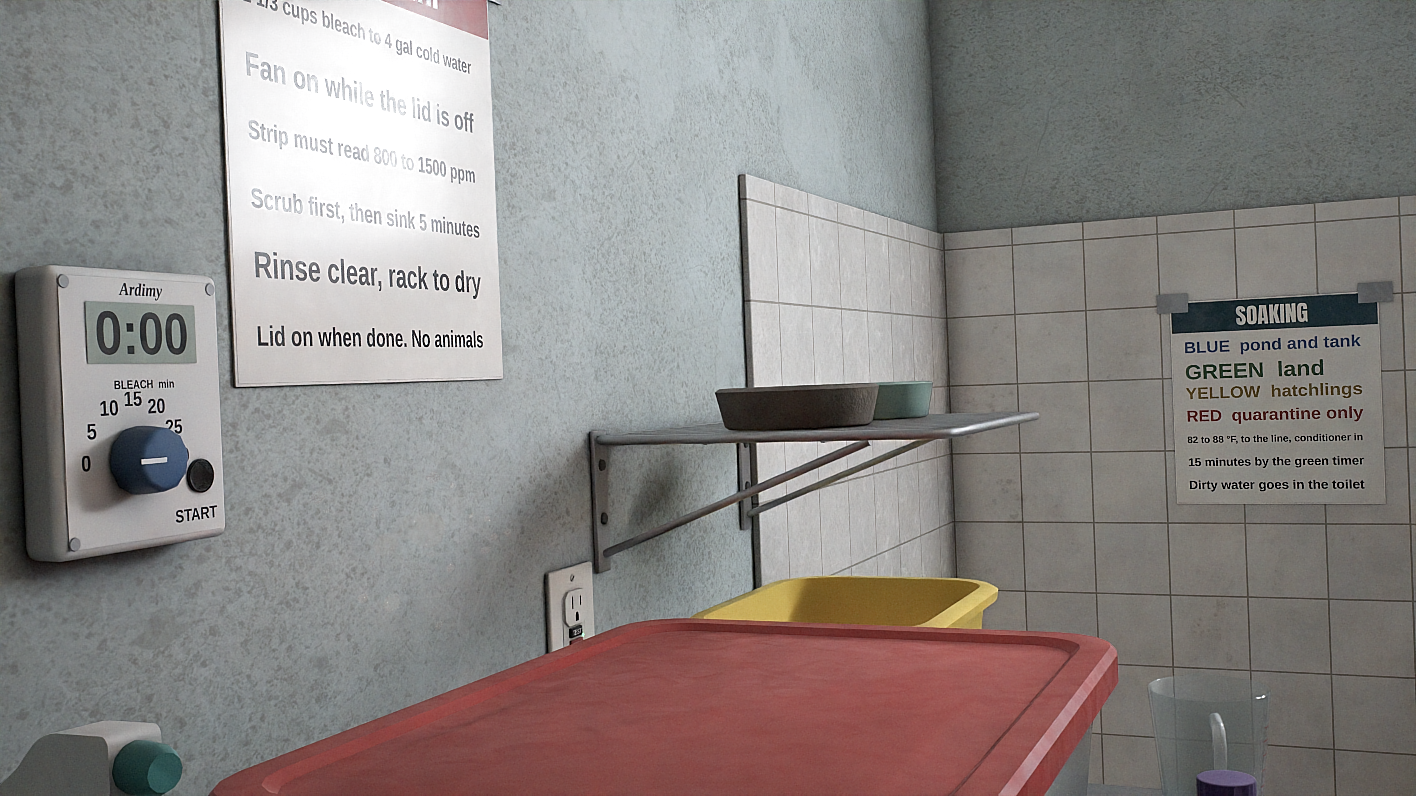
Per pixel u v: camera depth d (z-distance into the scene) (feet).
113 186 2.358
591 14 3.923
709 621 3.491
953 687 2.690
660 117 4.309
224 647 2.557
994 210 7.188
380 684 2.967
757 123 5.044
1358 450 6.482
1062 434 7.045
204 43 2.561
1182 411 6.798
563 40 3.773
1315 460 6.559
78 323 2.175
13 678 2.150
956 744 2.317
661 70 4.326
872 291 6.145
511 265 3.496
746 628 3.414
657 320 4.243
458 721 2.616
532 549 3.543
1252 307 6.656
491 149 3.416
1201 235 6.749
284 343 2.718
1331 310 6.515
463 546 3.265
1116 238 6.913
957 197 7.266
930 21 7.302
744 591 4.793
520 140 3.555
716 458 4.613
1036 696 2.607
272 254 2.696
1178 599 6.835
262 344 2.662
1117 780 6.976
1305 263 6.563
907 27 6.914
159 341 2.322
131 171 2.394
